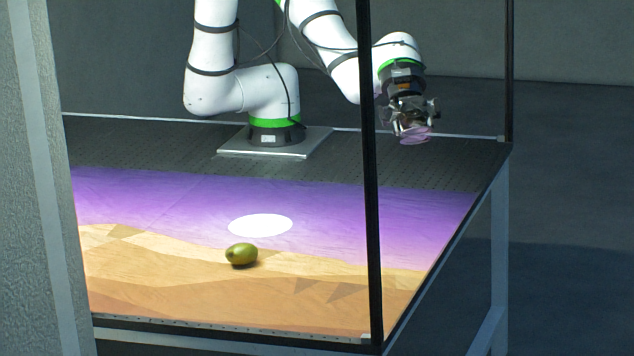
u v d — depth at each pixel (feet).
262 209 11.603
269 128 12.893
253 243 10.943
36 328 8.659
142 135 13.520
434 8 22.745
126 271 10.534
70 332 9.060
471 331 14.567
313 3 11.691
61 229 8.814
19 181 8.297
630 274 15.718
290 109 12.747
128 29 18.958
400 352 14.193
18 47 8.125
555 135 20.236
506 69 12.625
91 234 11.237
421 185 11.986
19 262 8.395
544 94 22.087
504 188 13.046
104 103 18.574
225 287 10.203
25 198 8.380
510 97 12.733
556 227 17.062
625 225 17.037
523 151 19.651
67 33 17.495
